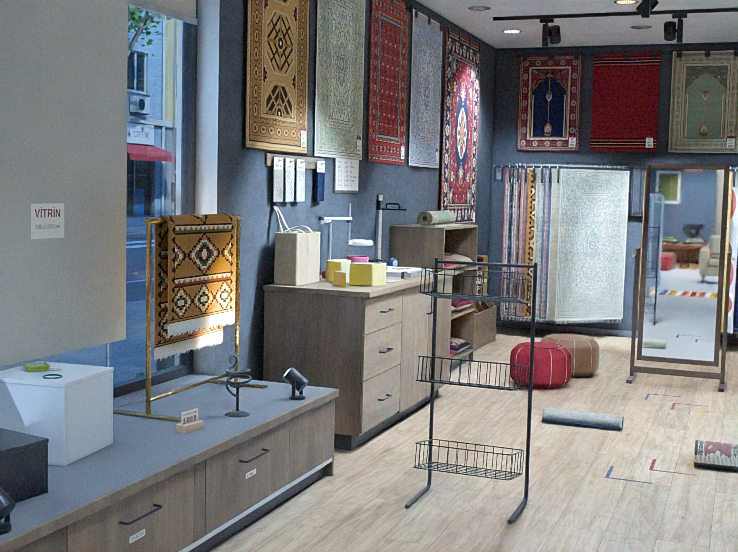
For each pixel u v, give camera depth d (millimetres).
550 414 6149
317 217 6245
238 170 5244
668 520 4342
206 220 4474
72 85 3947
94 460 3495
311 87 6052
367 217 7070
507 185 9718
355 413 5343
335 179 6454
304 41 5869
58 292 3937
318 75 6096
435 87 8354
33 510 2943
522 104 10205
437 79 8395
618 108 9849
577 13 8175
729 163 9514
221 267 4617
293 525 4164
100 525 3103
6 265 3648
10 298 3678
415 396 6194
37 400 3417
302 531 4094
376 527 4166
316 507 4408
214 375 5125
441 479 4887
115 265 4287
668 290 7544
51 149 3849
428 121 8223
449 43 8653
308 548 3901
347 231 6729
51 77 3825
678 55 9587
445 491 4692
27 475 3038
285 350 5476
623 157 9885
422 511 4390
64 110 3909
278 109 5593
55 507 2976
